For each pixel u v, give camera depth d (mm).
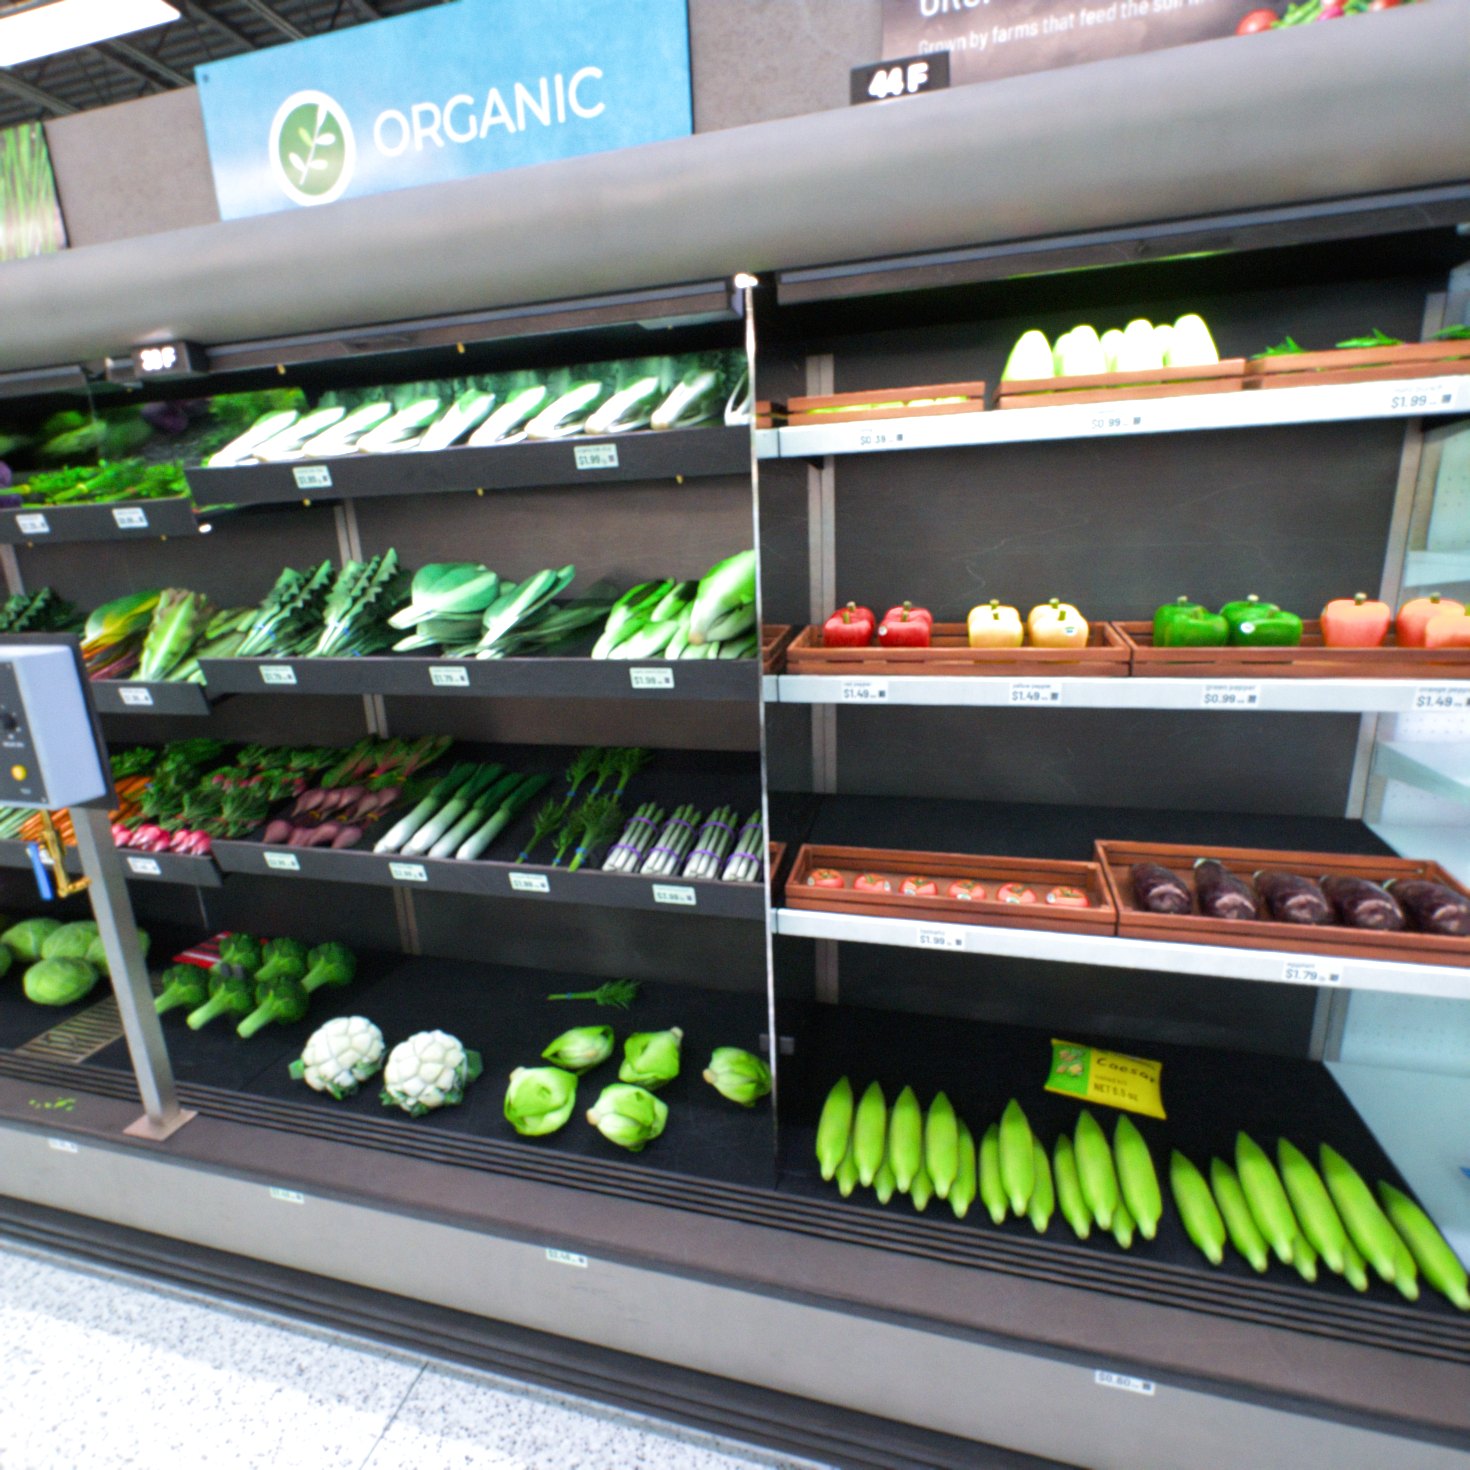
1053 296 1396
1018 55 1080
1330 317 1397
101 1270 1687
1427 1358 1054
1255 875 1324
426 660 1479
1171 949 1201
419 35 1269
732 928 2019
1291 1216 1245
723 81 1190
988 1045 1807
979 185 915
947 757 1767
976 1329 1123
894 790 1818
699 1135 1572
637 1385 1335
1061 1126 1557
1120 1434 1131
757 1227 1294
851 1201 1403
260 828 1786
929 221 959
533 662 1421
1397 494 1432
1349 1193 1264
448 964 2254
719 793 1724
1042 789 1729
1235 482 1496
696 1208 1363
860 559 1712
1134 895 1276
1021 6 1066
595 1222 1316
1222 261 1241
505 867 1480
